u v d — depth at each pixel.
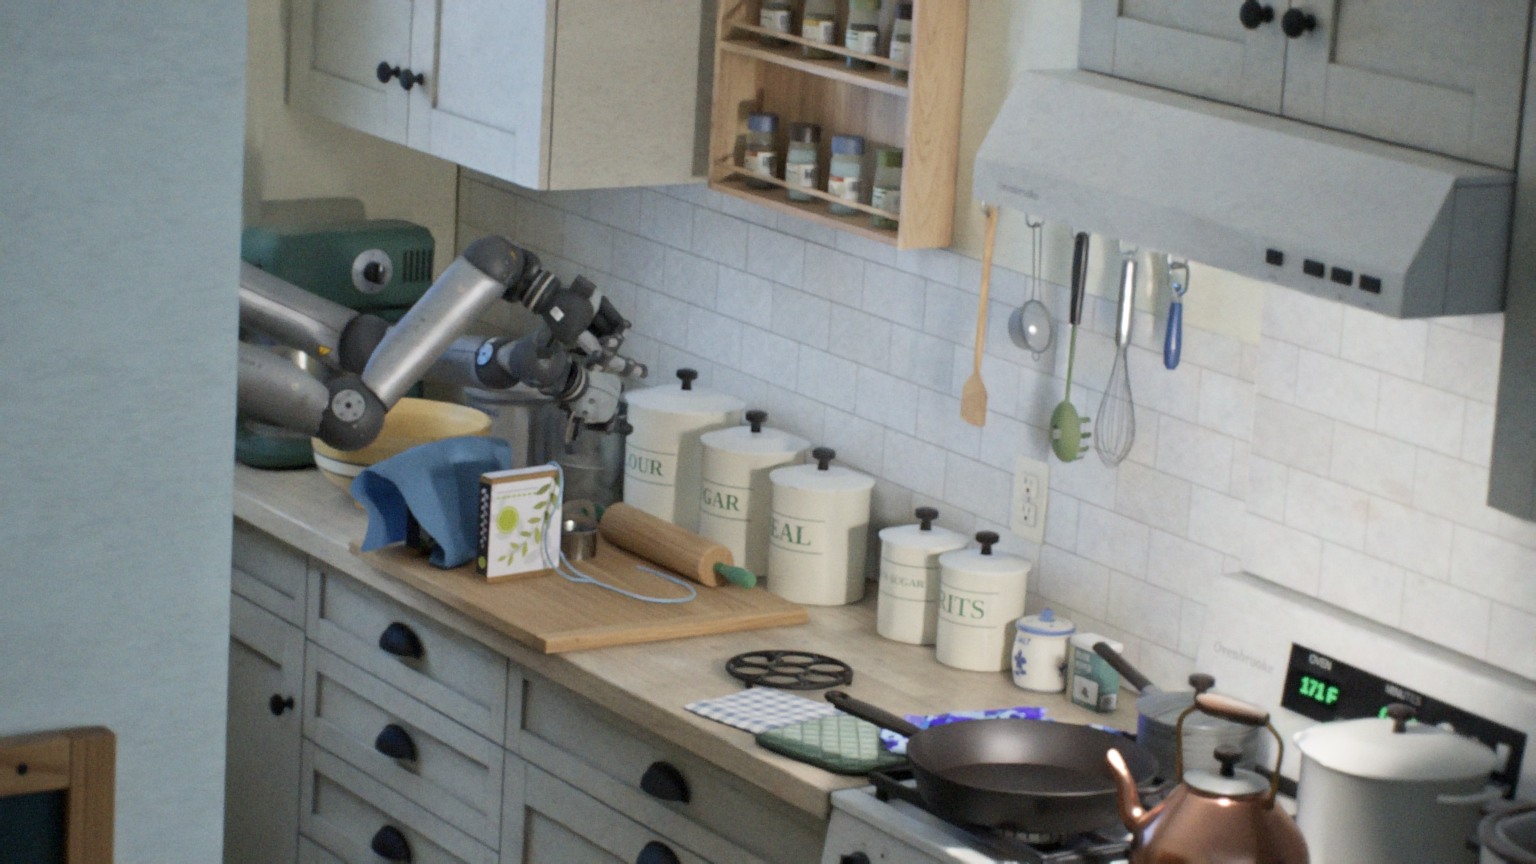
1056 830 4.814
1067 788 4.972
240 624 6.446
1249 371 5.276
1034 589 5.690
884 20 5.889
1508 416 4.421
